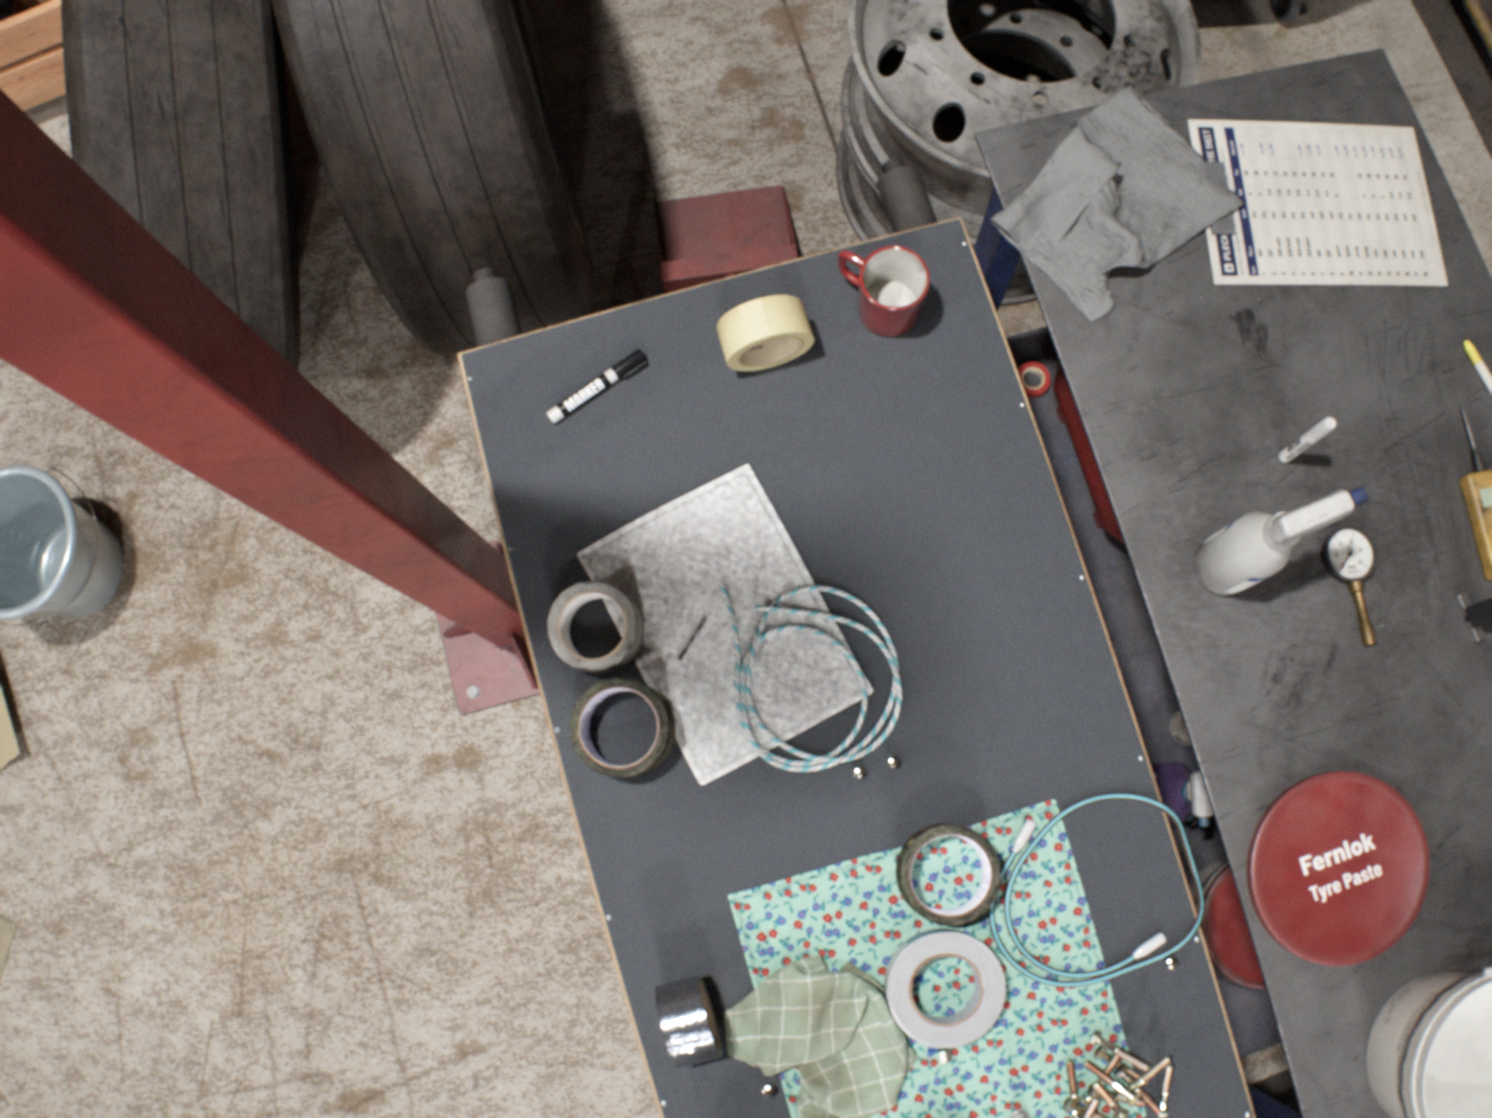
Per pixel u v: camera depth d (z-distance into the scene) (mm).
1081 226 1464
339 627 2277
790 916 1381
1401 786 1336
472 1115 2090
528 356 1521
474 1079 2105
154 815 2198
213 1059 2102
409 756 2228
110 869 2175
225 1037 2112
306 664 2262
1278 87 1524
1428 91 2534
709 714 1425
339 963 2146
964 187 2050
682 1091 1339
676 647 1442
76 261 697
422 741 2234
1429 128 2514
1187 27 1992
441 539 1569
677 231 2445
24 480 2095
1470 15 2573
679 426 1502
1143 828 1402
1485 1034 1210
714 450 1496
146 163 1505
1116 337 1447
